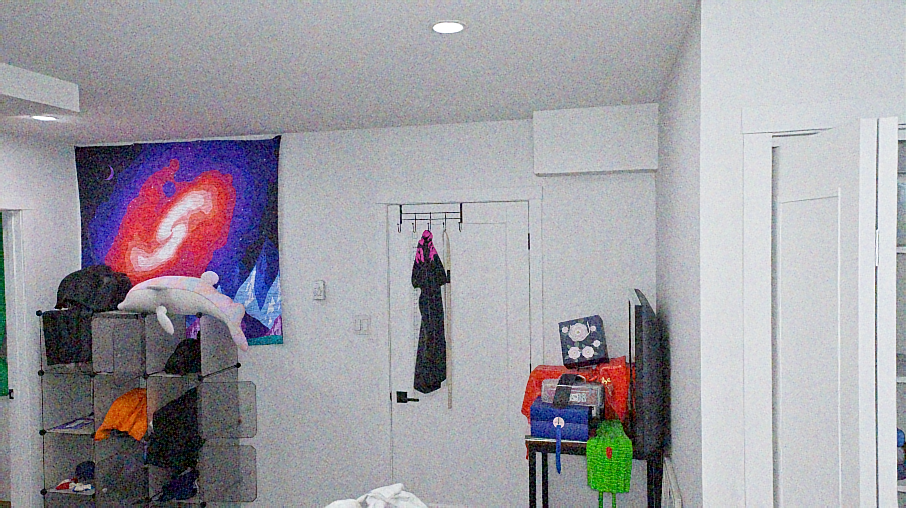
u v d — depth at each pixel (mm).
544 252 3383
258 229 3784
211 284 3619
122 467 3654
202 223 3866
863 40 1566
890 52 1554
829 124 1572
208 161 3841
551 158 3159
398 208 3577
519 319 3432
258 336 3799
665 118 2659
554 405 2850
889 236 1224
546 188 3368
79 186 4065
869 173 1229
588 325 3218
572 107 3101
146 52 2117
